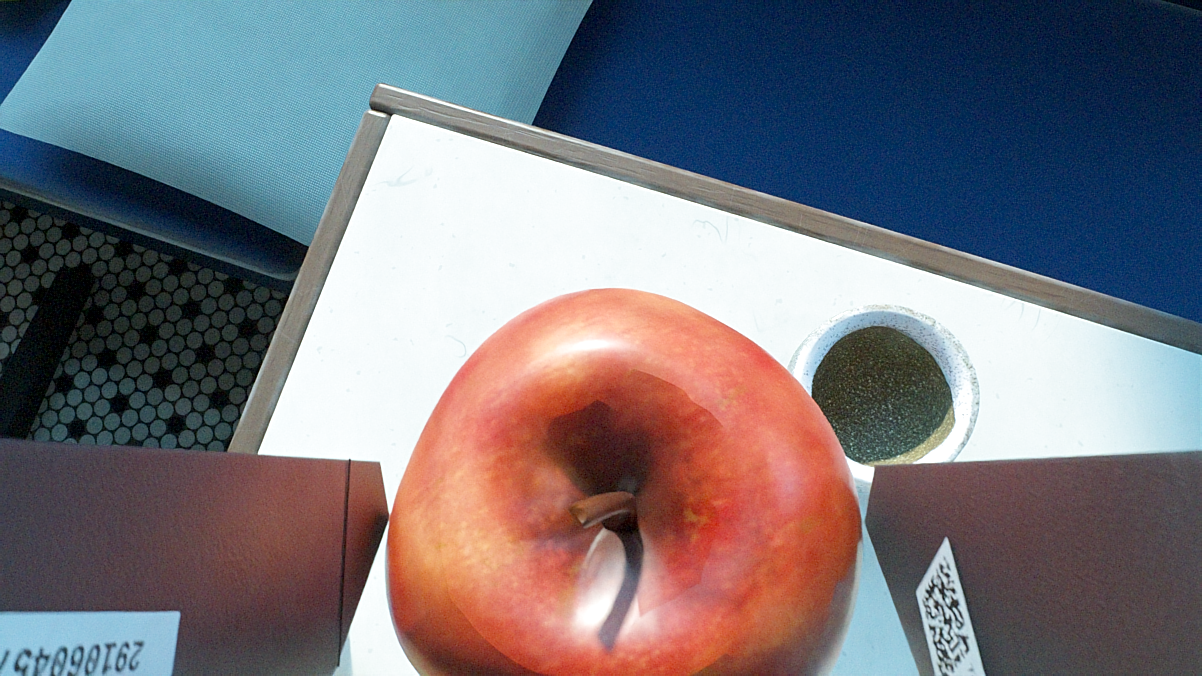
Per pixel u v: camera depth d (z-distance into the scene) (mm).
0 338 1125
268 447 315
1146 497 59
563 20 586
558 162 332
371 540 124
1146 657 59
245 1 558
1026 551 77
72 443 56
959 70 621
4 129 610
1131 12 621
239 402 1087
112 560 61
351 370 318
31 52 673
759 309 313
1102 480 65
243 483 82
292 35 552
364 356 319
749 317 313
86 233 1146
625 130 628
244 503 82
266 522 87
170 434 1084
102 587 60
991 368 304
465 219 327
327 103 549
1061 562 71
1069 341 304
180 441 1082
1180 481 56
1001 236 595
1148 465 59
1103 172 599
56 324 1087
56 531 55
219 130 559
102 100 577
